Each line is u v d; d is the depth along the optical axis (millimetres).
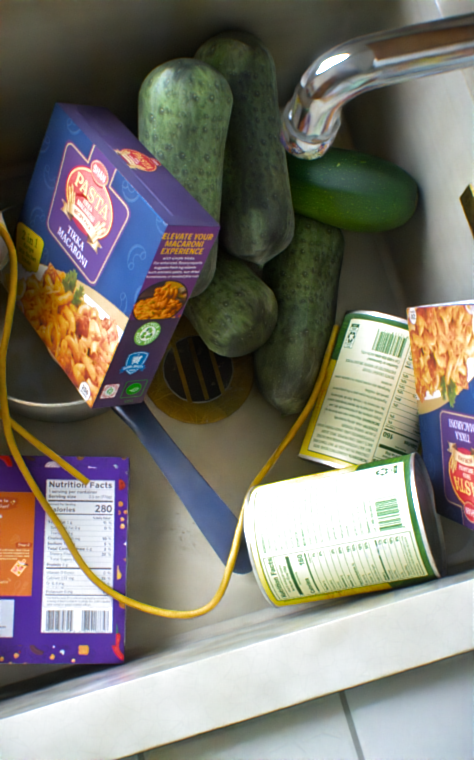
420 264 691
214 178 600
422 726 492
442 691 497
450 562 691
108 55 631
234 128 623
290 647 484
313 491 593
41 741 464
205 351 713
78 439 691
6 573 631
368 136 724
